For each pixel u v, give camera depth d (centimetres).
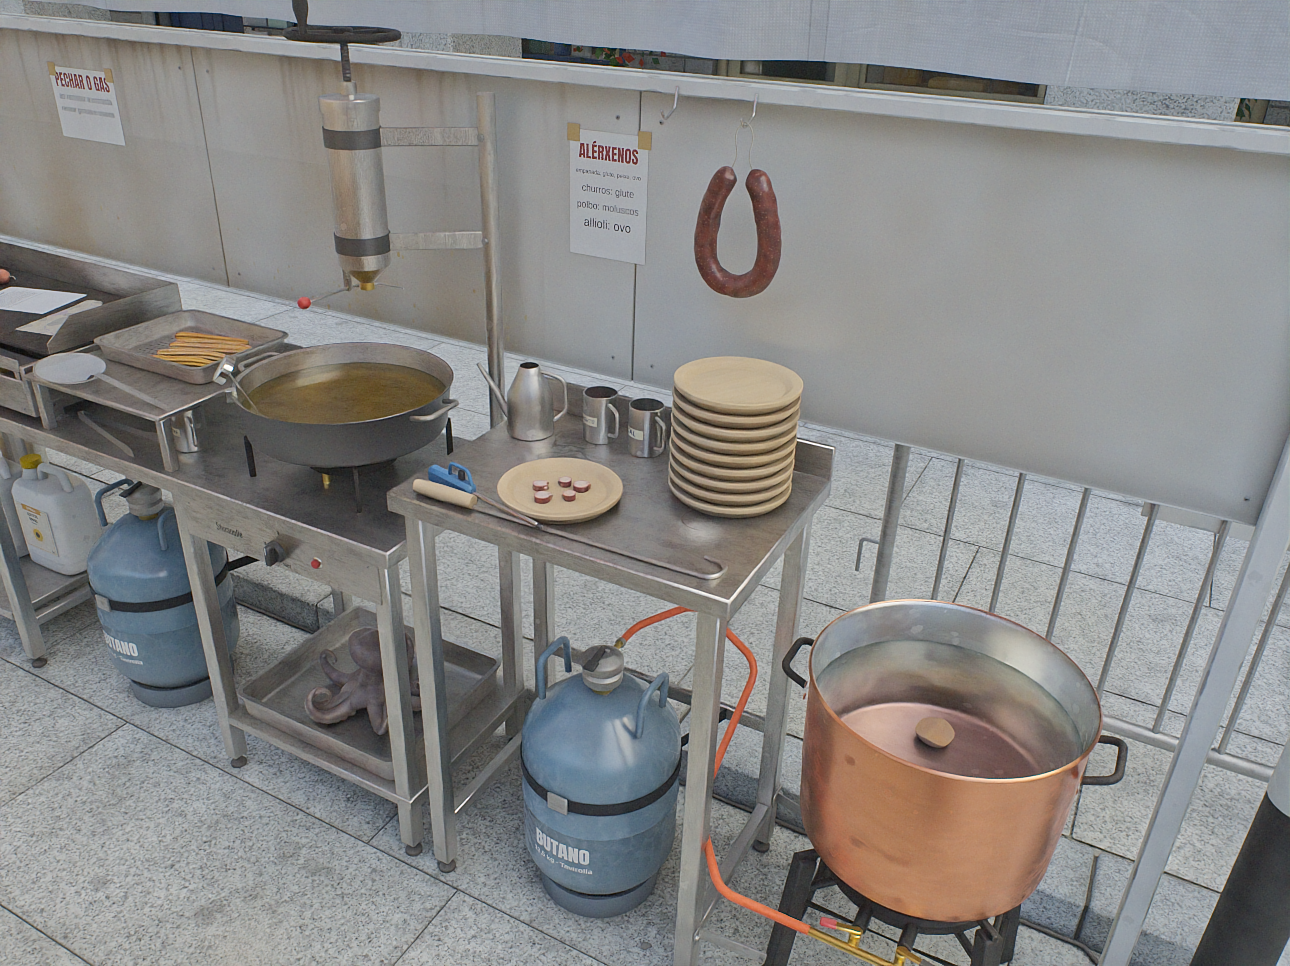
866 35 142.8
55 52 223.8
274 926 191.7
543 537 152.8
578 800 177.6
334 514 181.0
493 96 169.0
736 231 164.0
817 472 172.5
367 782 203.1
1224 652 148.8
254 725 216.6
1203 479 145.0
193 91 208.7
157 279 234.4
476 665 232.3
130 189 230.1
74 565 263.6
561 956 187.7
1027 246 143.8
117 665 238.3
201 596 205.4
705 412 151.7
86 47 218.6
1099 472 151.6
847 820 147.3
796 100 147.5
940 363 156.6
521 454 177.3
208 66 204.0
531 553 153.7
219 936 189.4
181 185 221.6
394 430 177.8
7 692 247.8
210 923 191.9
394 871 203.8
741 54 148.6
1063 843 202.0
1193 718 155.1
